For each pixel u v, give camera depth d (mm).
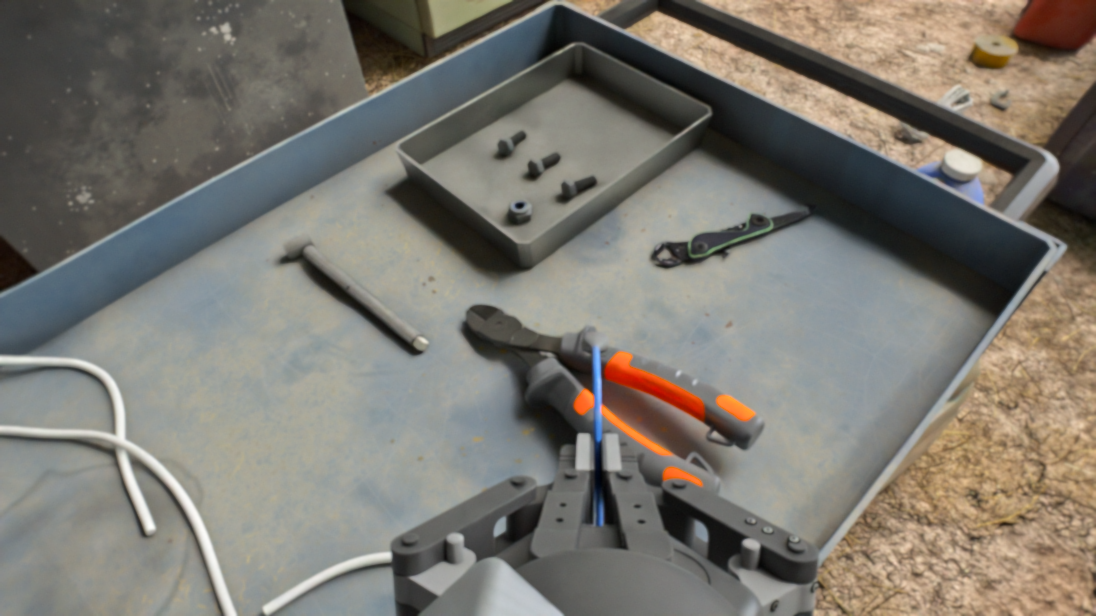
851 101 1853
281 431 379
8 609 324
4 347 411
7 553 341
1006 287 418
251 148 1652
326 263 446
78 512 352
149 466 363
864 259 439
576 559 140
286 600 315
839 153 457
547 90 572
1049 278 1425
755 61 1998
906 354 391
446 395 388
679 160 510
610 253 454
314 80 1668
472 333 416
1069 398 1240
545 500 206
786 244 451
